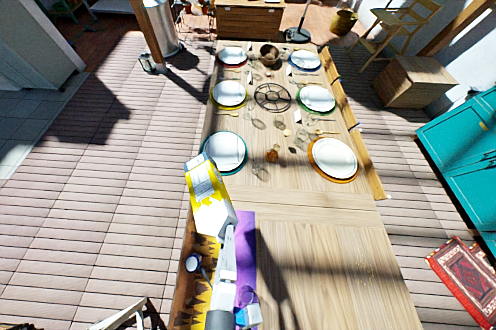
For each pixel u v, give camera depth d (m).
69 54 2.450
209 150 1.110
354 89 2.522
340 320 0.715
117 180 1.748
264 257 0.828
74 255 1.408
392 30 2.376
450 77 1.955
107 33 3.282
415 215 1.604
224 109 1.324
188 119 2.184
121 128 2.101
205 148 1.114
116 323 0.906
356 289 0.768
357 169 1.072
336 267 0.810
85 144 1.970
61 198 1.647
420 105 2.226
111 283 1.317
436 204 1.660
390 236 1.509
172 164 1.850
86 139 2.006
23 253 1.411
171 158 1.888
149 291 1.294
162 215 1.578
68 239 1.468
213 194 0.480
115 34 3.266
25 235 1.480
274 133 1.218
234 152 1.102
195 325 0.701
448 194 1.713
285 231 0.888
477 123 1.493
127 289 1.299
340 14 3.371
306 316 0.720
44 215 1.566
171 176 1.778
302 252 0.840
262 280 0.781
